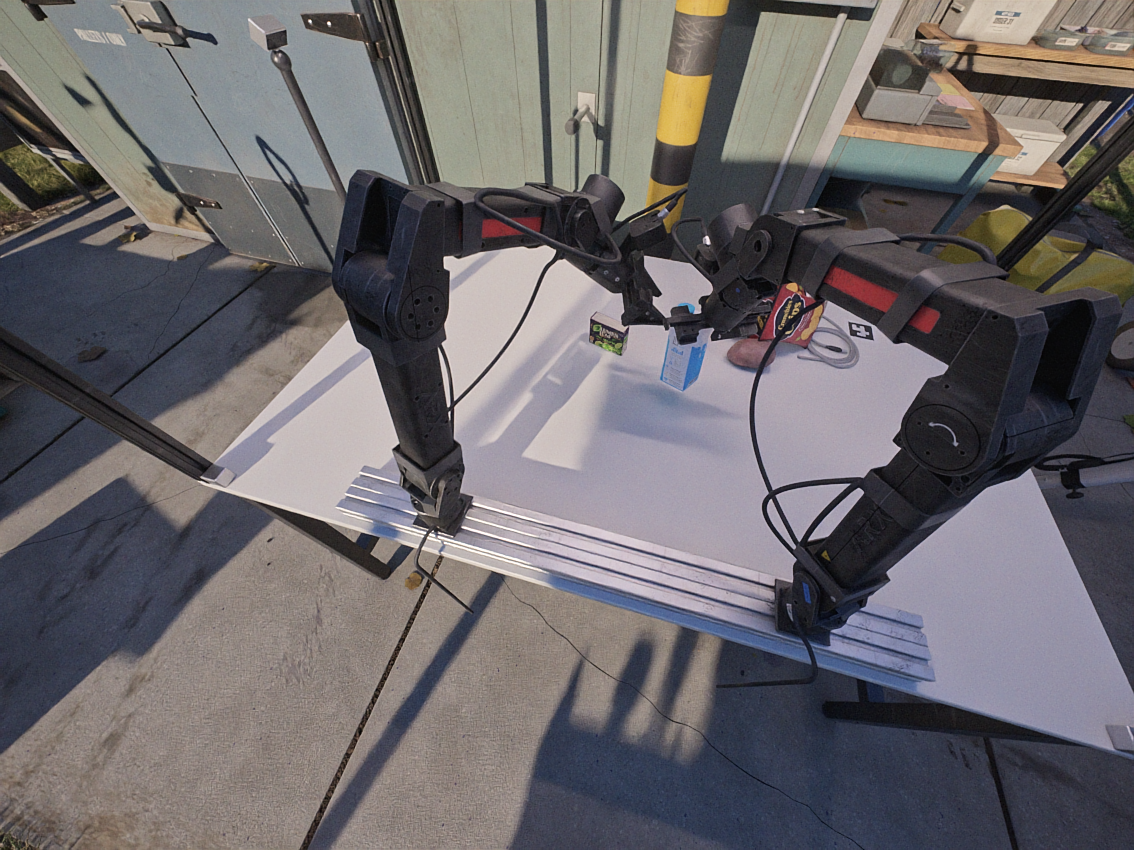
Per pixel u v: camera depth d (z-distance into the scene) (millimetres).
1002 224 2161
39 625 1172
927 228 2701
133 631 1170
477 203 337
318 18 1258
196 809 956
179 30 1320
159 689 1091
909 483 323
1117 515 1482
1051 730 509
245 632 1177
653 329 939
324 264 2150
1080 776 1039
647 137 1365
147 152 1970
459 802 976
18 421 1587
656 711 1094
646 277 660
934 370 885
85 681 1097
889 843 955
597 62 1241
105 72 1602
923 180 1385
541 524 616
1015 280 2130
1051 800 1009
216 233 2177
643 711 1093
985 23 2230
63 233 2372
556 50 1243
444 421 464
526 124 1431
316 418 761
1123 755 503
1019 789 1020
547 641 1186
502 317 948
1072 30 2332
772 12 1062
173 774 991
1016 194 3047
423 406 420
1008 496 705
